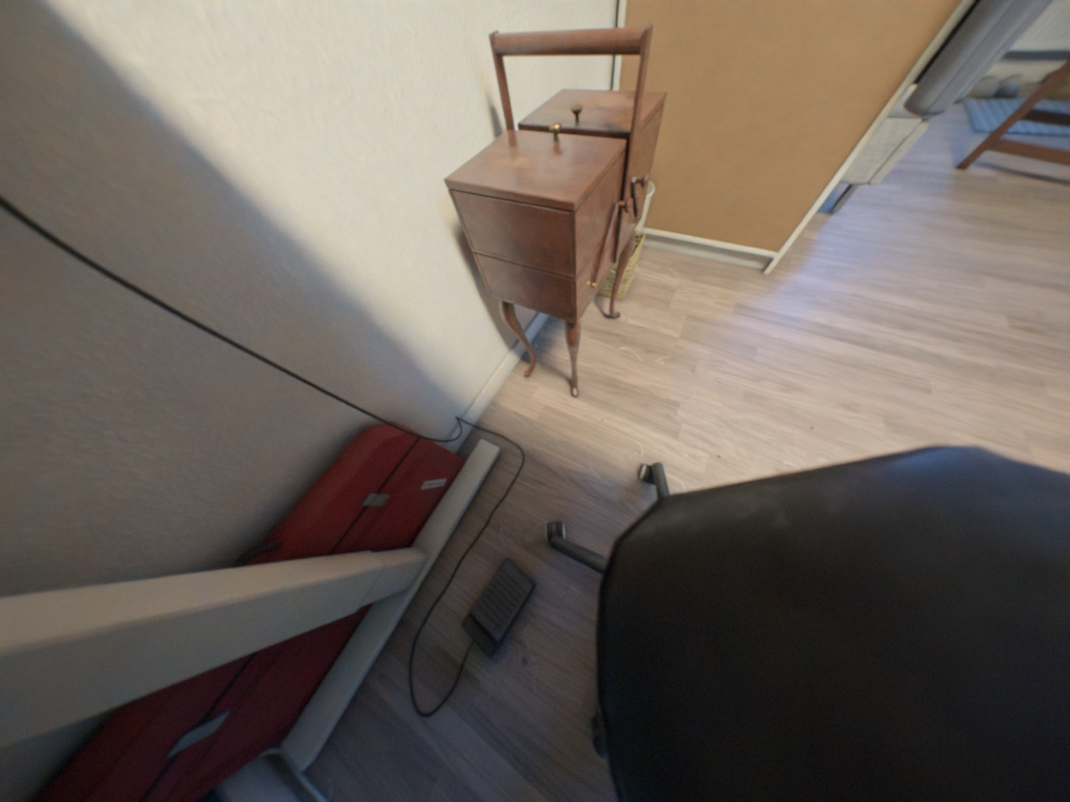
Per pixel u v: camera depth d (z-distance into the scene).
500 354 0.820
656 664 0.131
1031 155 1.106
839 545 0.113
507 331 0.806
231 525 0.355
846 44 0.578
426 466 0.584
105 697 0.212
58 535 0.239
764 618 0.115
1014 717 0.088
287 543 0.380
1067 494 0.107
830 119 0.667
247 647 0.303
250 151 0.255
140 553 0.289
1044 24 1.441
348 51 0.288
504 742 0.494
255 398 0.328
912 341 0.826
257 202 0.271
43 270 0.192
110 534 0.266
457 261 0.532
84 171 0.192
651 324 0.953
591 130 0.425
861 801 0.092
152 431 0.265
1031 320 0.825
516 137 0.433
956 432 0.686
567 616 0.575
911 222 1.095
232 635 0.282
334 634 0.521
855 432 0.709
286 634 0.344
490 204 0.380
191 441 0.292
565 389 0.853
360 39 0.293
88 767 0.287
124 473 0.259
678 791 0.113
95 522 0.255
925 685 0.095
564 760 0.477
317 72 0.274
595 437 0.766
